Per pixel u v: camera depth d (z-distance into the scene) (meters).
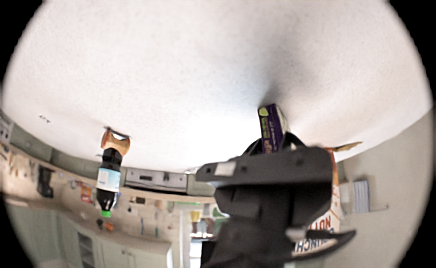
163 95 0.138
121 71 0.097
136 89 0.125
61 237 0.475
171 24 0.065
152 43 0.077
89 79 0.094
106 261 0.606
